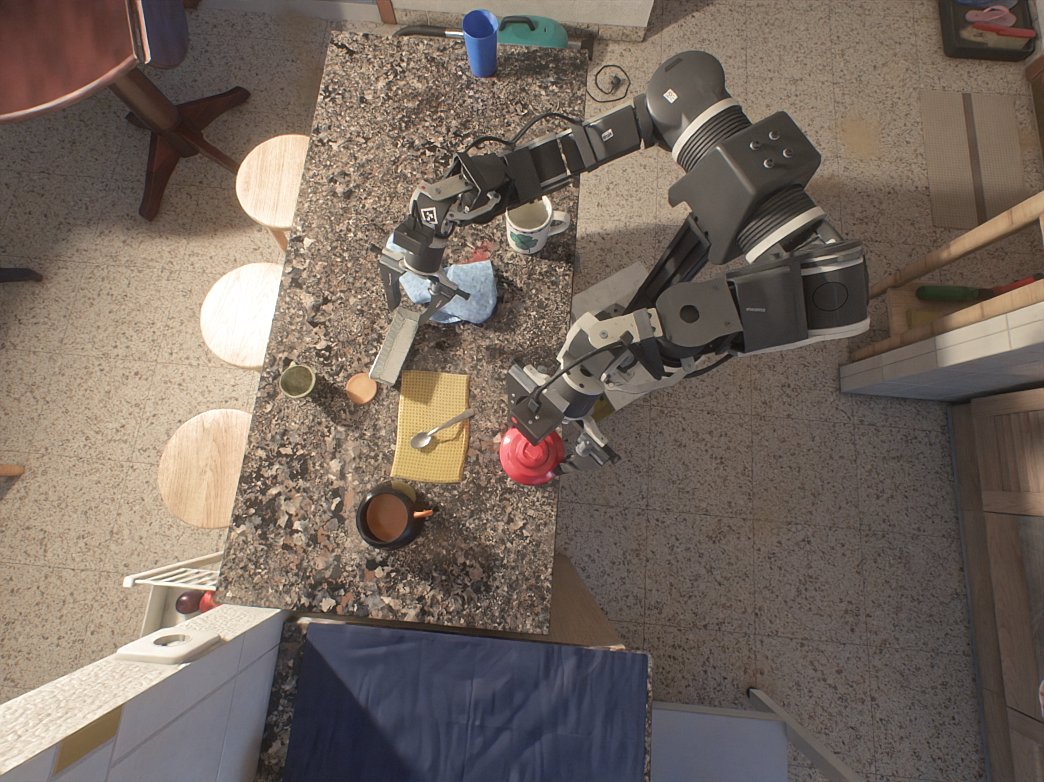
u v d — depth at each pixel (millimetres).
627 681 735
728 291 402
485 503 783
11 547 1640
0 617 1594
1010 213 1229
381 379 824
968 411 1666
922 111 2011
